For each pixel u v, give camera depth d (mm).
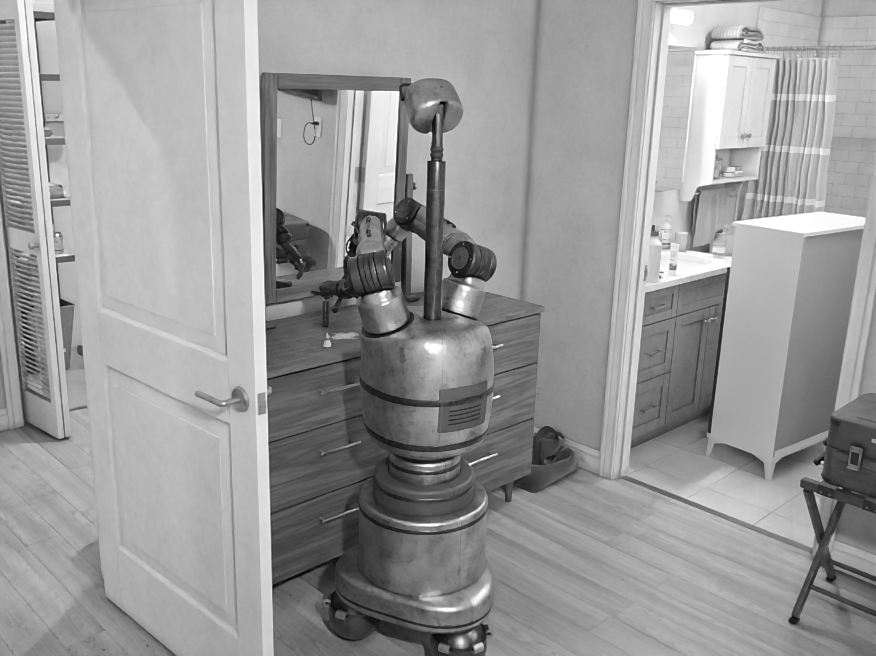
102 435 2700
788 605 2986
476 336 2396
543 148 3894
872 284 2954
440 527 2463
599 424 3924
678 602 2985
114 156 2340
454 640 2510
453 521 2477
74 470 3852
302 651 2670
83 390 4838
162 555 2567
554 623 2847
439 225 2385
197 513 2374
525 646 2725
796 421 4045
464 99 3600
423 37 3376
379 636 2753
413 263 3595
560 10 3706
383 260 2331
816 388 4090
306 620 2825
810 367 4009
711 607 2961
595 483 3873
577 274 3873
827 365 4104
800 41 5542
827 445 2732
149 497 2558
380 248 2417
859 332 3016
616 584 3083
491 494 3740
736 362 3991
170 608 2587
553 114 3823
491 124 3743
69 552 3187
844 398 3095
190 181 2104
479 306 2555
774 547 3368
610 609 2933
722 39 4748
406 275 3469
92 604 2877
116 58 2242
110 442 2677
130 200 2323
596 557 3260
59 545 3233
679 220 4994
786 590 3077
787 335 3767
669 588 3067
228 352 2118
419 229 2700
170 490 2459
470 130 3662
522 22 3744
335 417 2813
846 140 5704
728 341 4009
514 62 3762
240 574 2268
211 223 2079
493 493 3750
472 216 3782
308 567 2870
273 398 2622
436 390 2346
